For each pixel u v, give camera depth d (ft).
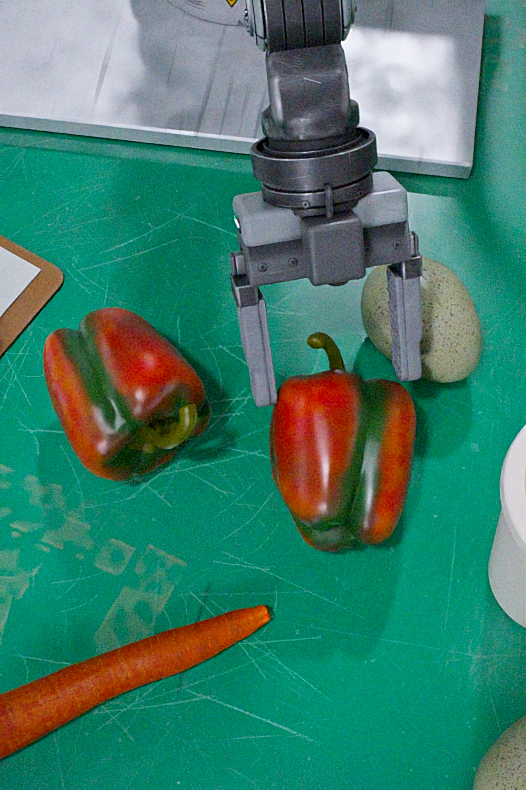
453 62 2.331
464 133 2.245
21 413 2.024
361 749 1.752
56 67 2.332
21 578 1.882
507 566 1.678
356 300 2.130
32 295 2.128
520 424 2.008
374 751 1.750
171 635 1.774
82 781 1.732
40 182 2.263
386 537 1.779
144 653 1.753
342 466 1.735
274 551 1.901
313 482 1.737
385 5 2.407
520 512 1.510
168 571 1.886
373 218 1.660
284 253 1.665
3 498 1.949
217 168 2.276
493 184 2.253
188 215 2.223
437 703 1.783
